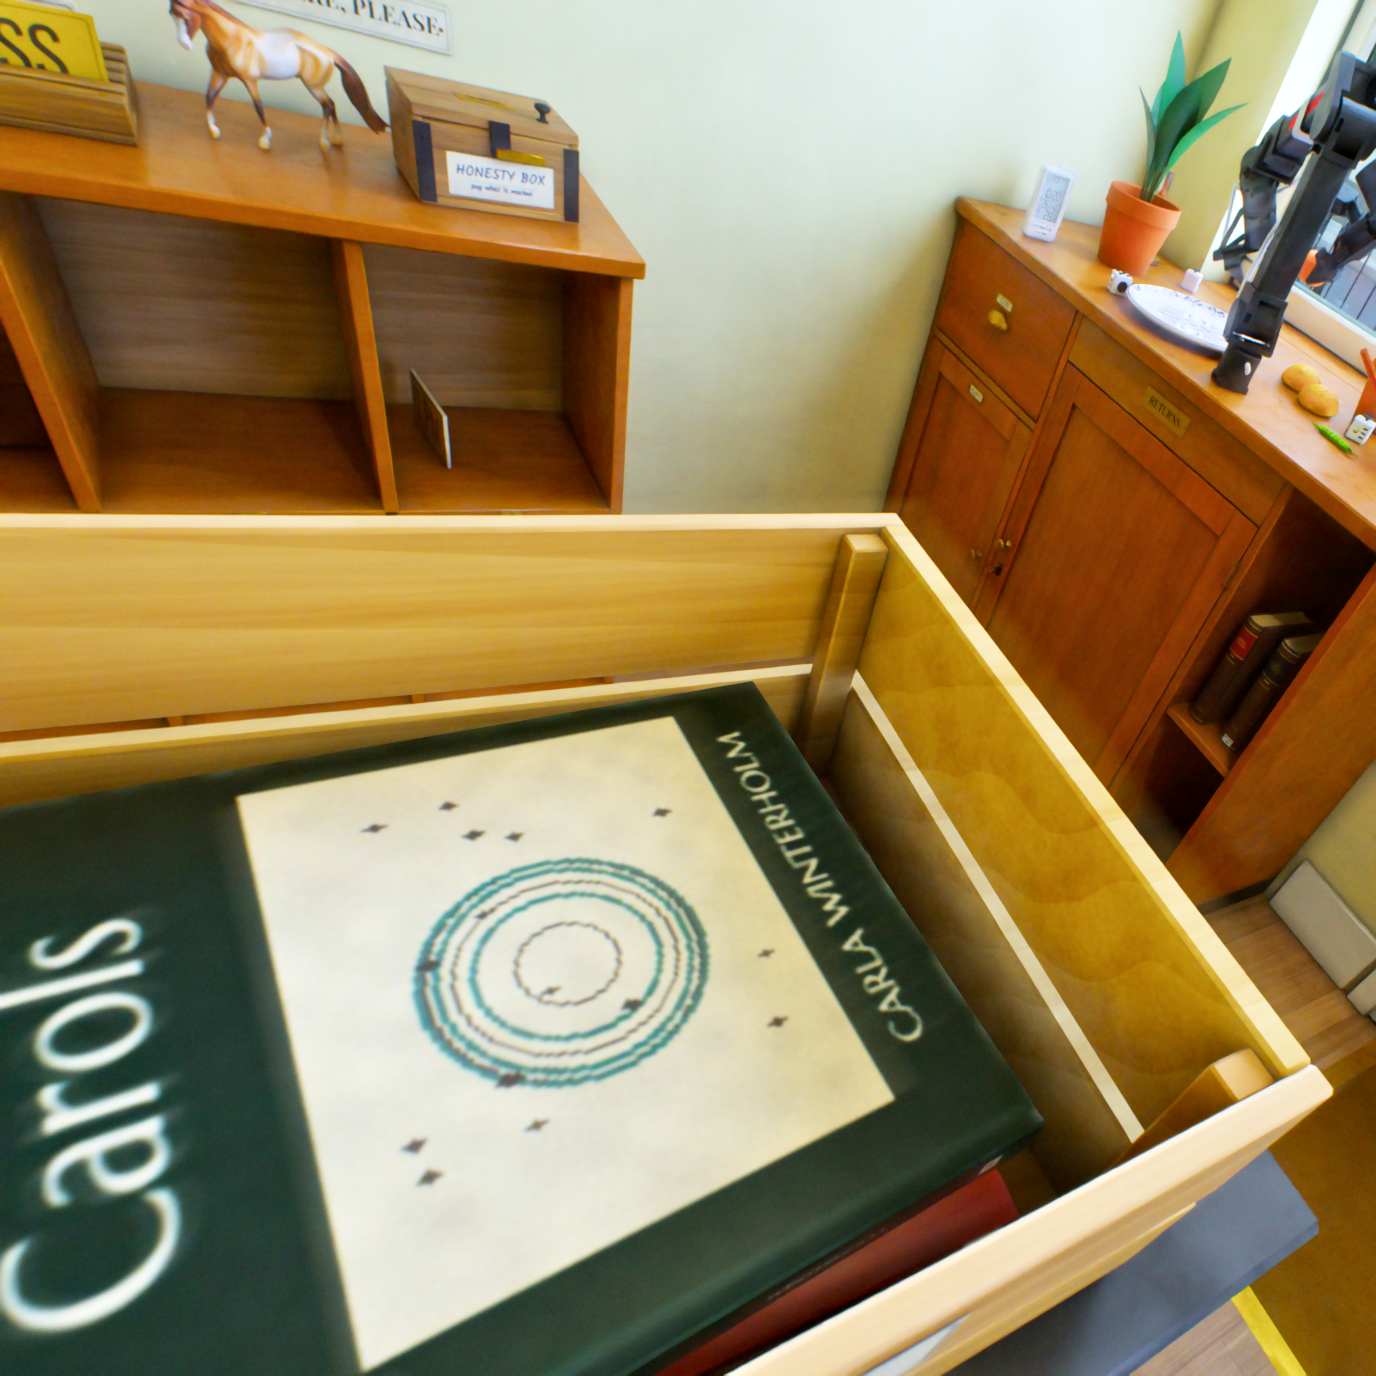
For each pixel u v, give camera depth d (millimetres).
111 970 231
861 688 413
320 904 260
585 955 274
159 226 1296
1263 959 1998
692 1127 248
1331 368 1811
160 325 1371
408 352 1553
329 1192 213
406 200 1200
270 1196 209
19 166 957
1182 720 1632
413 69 1332
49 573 240
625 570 324
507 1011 255
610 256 1286
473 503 1469
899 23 1599
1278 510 1390
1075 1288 295
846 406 2094
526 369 1665
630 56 1445
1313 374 1595
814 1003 287
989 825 333
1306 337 1938
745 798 337
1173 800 1980
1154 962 270
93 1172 202
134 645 262
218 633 271
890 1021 291
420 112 1145
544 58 1395
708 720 360
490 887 280
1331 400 1528
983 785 332
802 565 361
